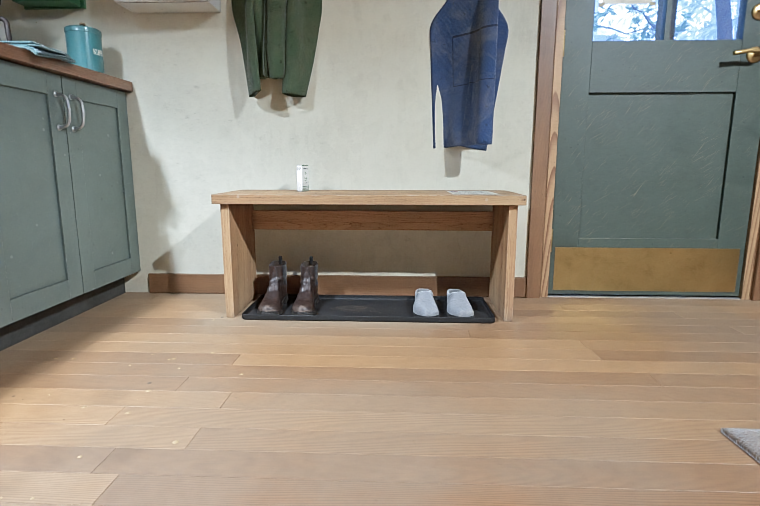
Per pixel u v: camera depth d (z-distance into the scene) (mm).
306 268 1918
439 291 2101
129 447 983
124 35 1988
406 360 1420
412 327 1707
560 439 1012
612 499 831
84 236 1758
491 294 2009
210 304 1986
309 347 1520
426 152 2014
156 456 952
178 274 2141
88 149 1789
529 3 1899
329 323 1750
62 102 1638
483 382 1277
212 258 2134
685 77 1931
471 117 1884
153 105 2031
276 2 1822
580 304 1989
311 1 1919
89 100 1780
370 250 2096
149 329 1685
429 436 1023
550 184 2014
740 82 1925
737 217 2015
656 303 2004
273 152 2043
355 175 2044
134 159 2074
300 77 1914
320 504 818
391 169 2033
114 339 1588
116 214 1970
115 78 1891
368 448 980
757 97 1932
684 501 826
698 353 1474
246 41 1933
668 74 1932
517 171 2011
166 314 1853
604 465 925
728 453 964
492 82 1798
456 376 1313
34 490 853
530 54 1931
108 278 1906
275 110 2013
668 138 1987
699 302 2019
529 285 2075
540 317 1820
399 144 2014
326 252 2106
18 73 1448
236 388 1242
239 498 833
